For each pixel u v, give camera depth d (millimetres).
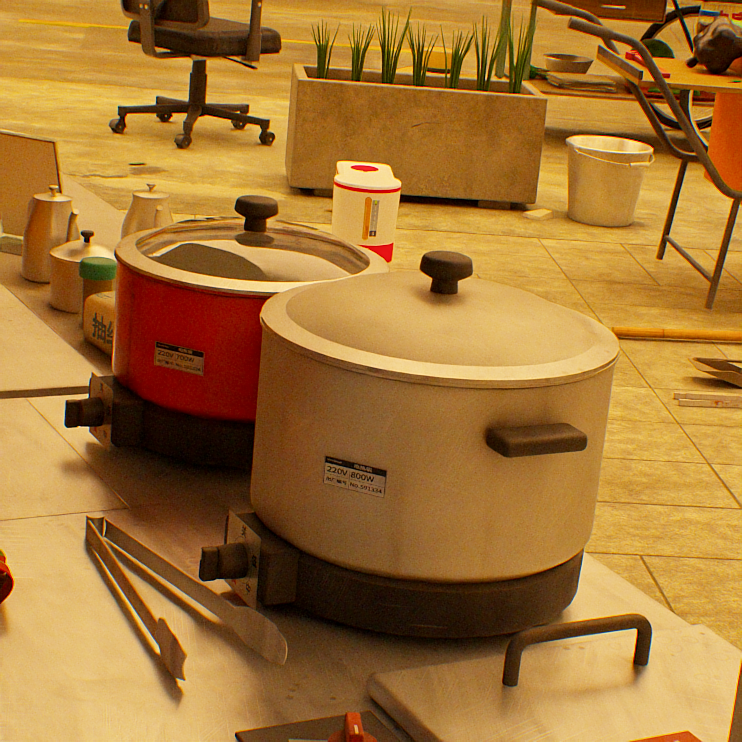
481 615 1346
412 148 6601
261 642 1321
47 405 1802
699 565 3607
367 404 1296
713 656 1342
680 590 3479
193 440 1643
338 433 1313
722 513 3896
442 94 6552
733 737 679
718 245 6460
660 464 4162
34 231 2228
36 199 2229
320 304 1376
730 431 4441
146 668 1284
